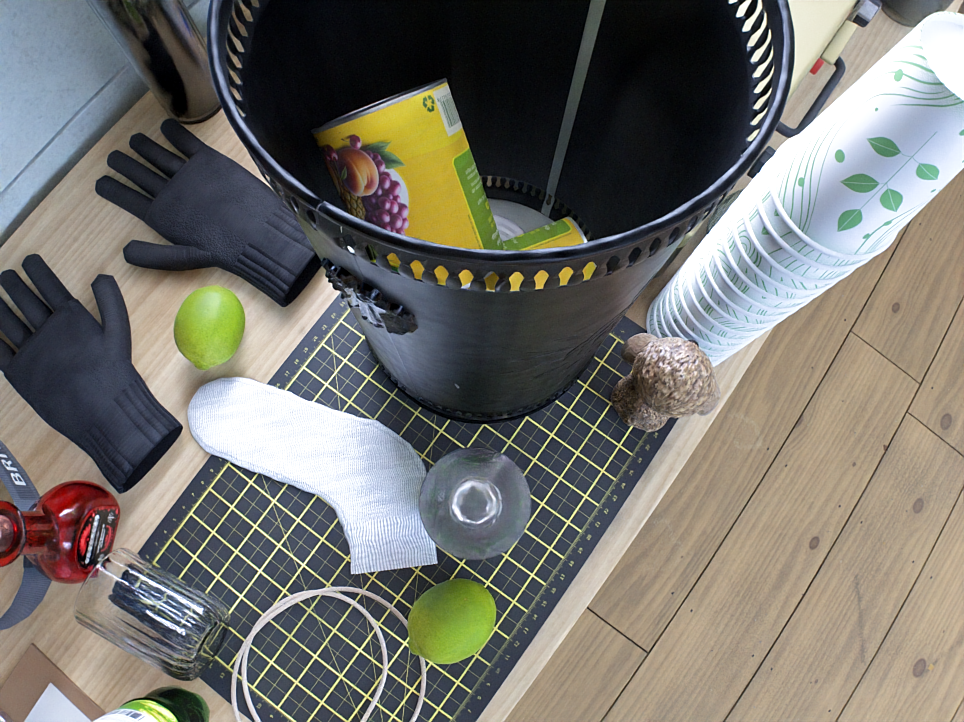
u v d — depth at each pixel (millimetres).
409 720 458
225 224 526
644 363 430
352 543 482
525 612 480
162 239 547
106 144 569
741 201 367
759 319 401
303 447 497
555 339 283
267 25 242
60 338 497
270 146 254
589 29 327
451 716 460
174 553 481
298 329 531
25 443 500
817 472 1416
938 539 1385
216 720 455
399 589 481
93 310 529
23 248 542
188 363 521
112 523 474
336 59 310
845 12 508
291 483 493
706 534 1376
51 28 472
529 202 542
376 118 285
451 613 426
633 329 536
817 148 283
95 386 489
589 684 1295
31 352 493
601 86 361
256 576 479
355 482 492
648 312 537
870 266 1544
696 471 1409
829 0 509
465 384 369
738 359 536
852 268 324
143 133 573
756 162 525
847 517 1393
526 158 478
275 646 467
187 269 529
